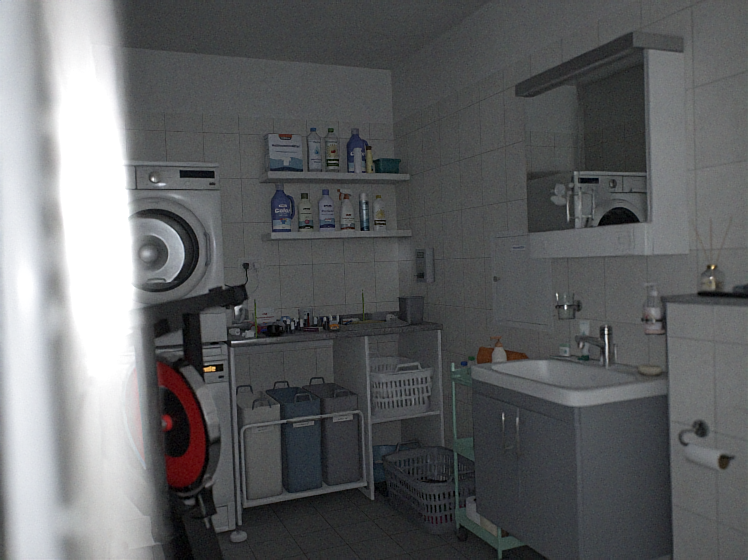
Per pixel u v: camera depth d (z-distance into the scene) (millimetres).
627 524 1963
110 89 160
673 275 2081
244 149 3634
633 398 1946
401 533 2949
